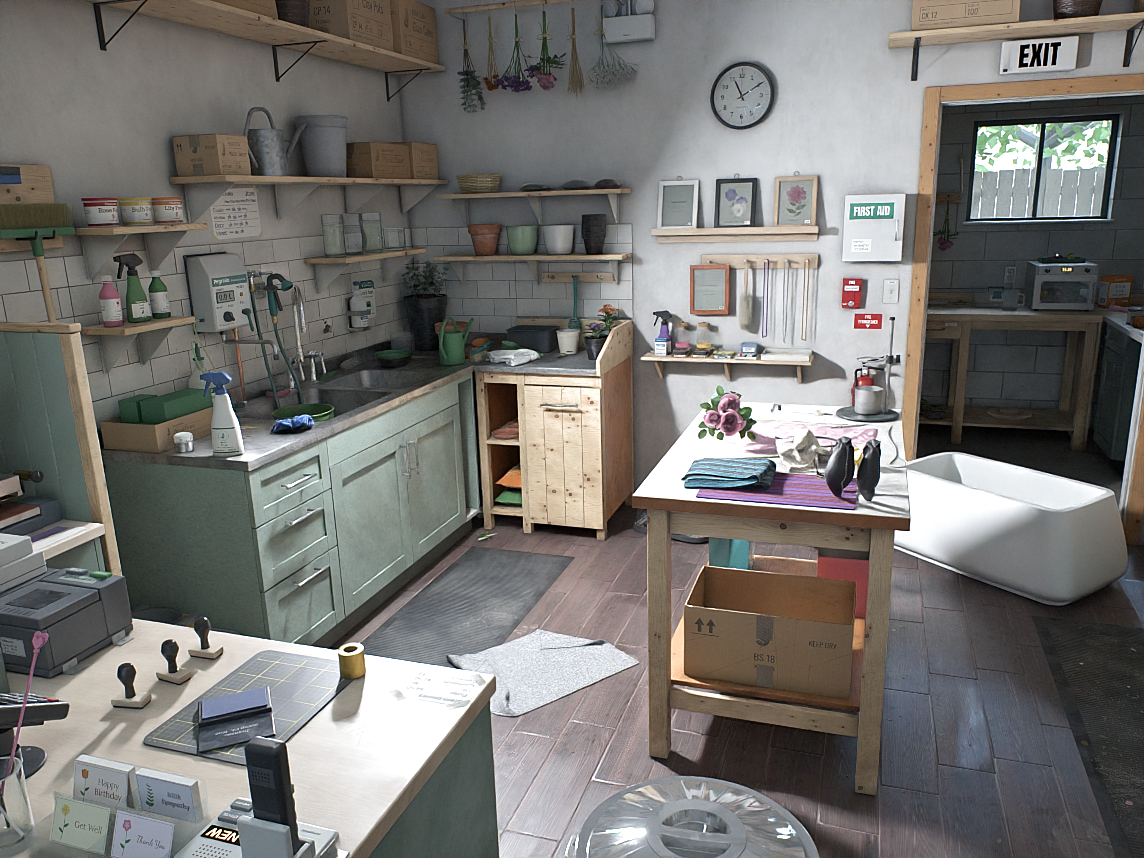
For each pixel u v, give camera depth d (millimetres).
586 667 3311
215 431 2949
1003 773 2650
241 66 3703
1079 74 3881
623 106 4546
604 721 2974
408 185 4935
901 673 3214
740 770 2700
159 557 3149
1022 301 6229
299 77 4071
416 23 4474
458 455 4417
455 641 3538
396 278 4981
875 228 4200
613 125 4587
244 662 1581
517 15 4601
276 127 3937
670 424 4905
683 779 1900
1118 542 3771
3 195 2703
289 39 3754
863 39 4116
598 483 4446
